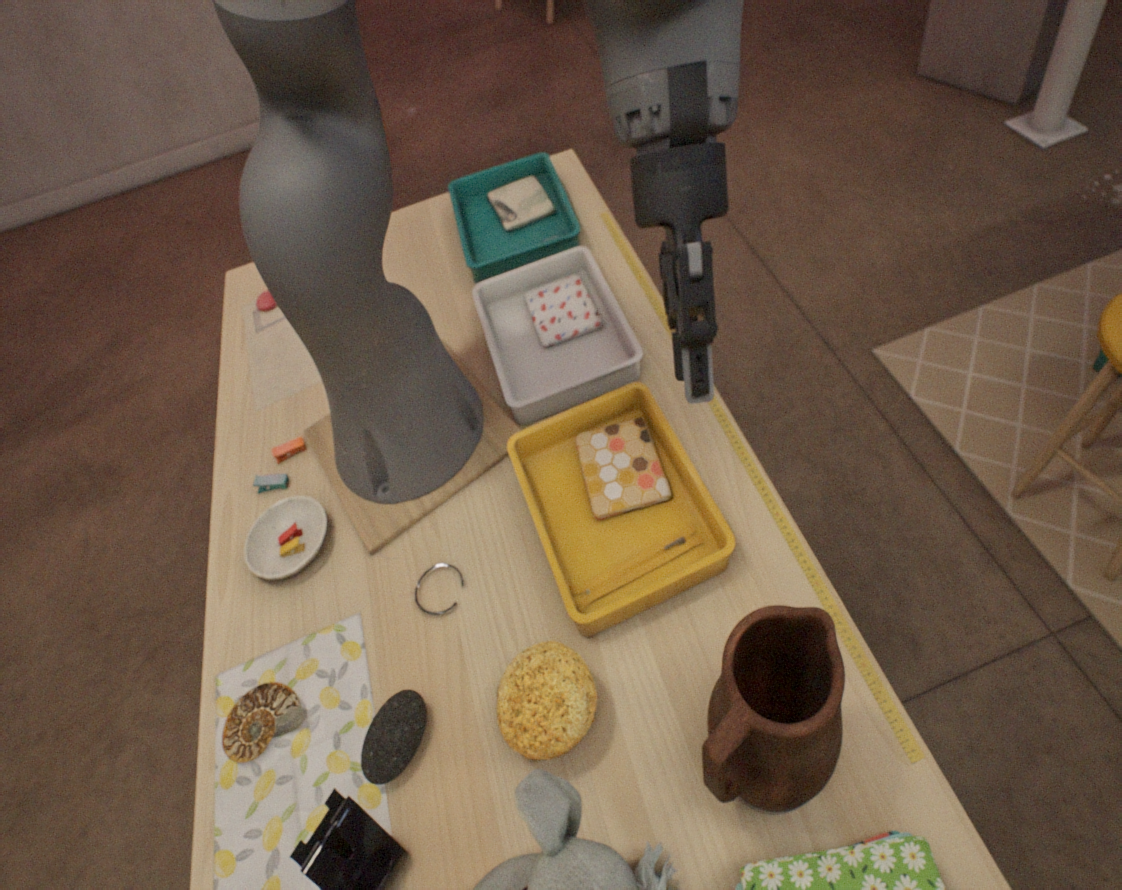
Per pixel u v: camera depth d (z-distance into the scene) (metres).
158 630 1.981
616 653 0.845
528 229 1.399
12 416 2.688
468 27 4.264
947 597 1.662
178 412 2.539
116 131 3.532
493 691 0.841
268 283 0.801
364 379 0.916
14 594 2.148
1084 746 1.428
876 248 2.449
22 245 3.519
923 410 1.994
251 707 0.864
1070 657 1.535
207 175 3.647
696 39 0.482
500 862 0.727
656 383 1.098
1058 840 1.341
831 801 0.710
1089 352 2.019
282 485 1.087
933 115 2.886
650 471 0.975
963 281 2.283
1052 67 2.553
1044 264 2.268
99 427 2.563
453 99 3.699
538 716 0.727
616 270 1.282
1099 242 2.287
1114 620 1.562
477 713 0.828
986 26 2.787
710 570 0.866
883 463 1.917
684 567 0.894
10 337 3.026
